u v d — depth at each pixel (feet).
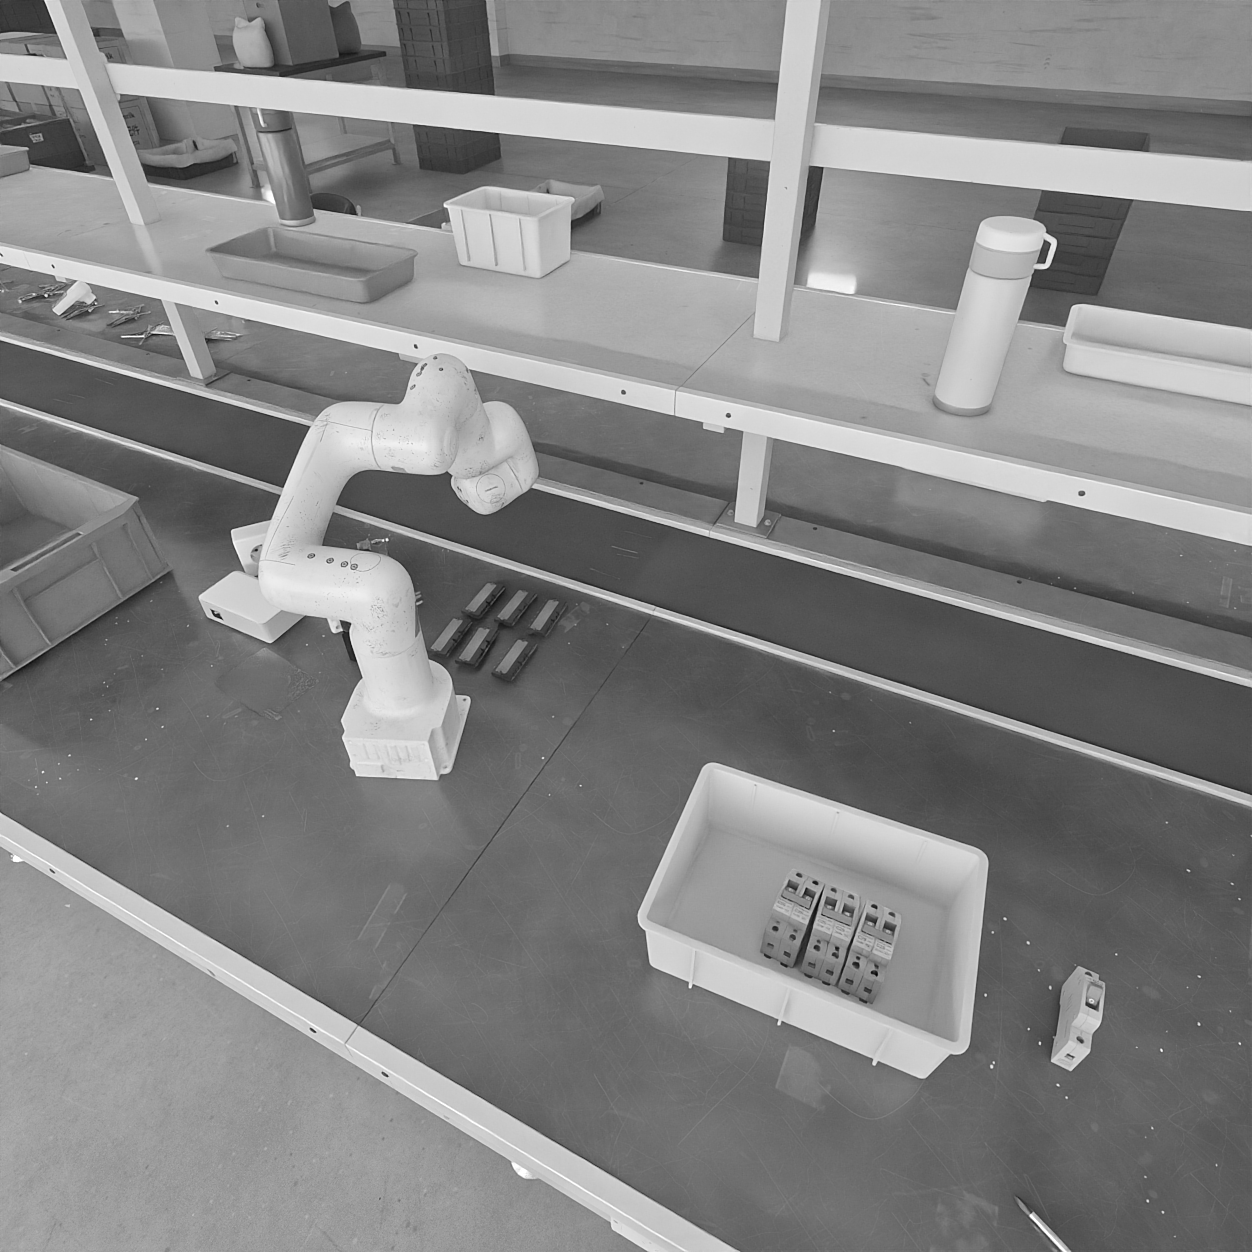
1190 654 3.729
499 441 3.594
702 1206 2.195
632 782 3.256
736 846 3.017
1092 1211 2.180
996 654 3.792
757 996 2.498
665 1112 2.366
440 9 18.183
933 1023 2.525
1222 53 24.590
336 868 2.975
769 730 3.455
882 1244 2.130
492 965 2.698
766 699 3.589
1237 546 4.409
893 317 3.988
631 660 3.780
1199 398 3.319
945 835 3.060
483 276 4.471
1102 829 3.075
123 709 3.573
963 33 27.059
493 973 2.678
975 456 2.984
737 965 2.362
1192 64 25.030
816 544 4.386
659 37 31.237
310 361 6.291
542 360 3.631
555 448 5.258
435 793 3.222
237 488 4.924
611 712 3.538
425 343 3.859
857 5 27.884
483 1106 2.377
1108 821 3.101
